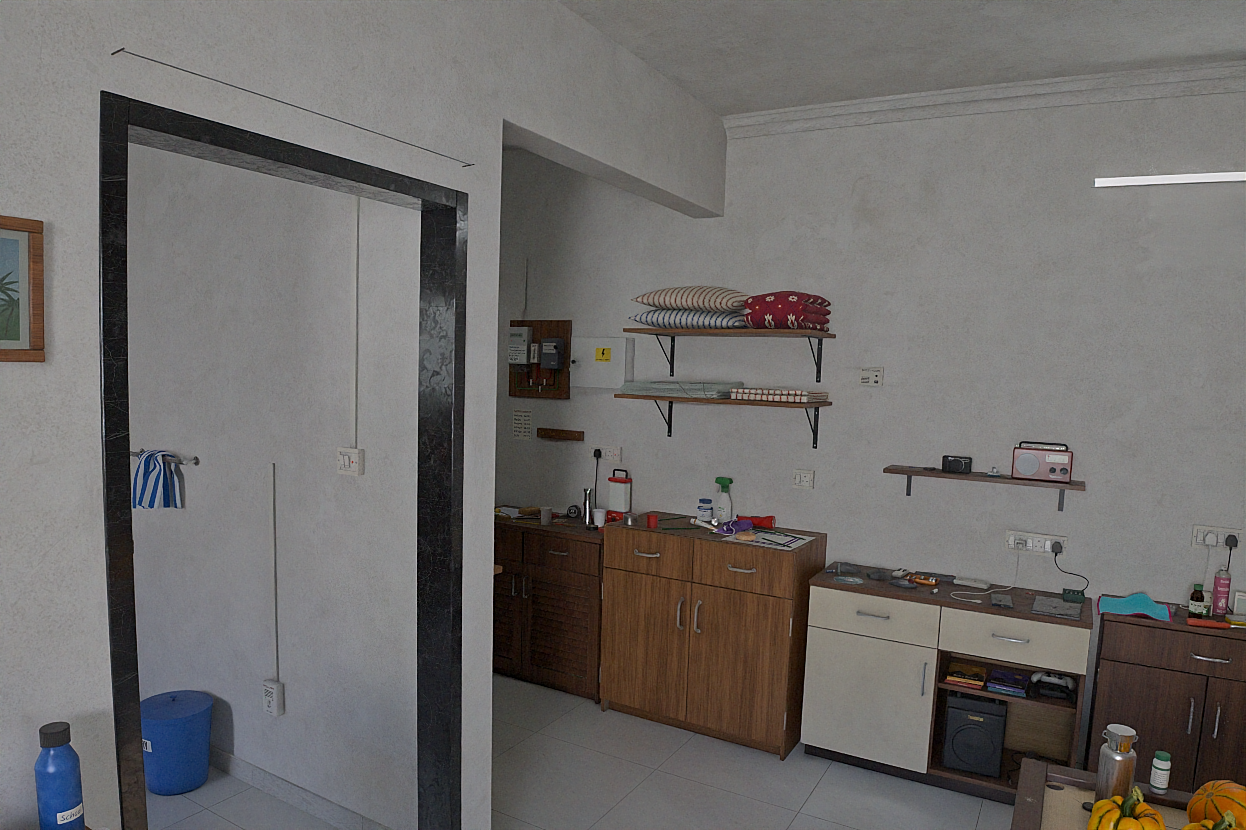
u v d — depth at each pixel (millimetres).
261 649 2885
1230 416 2835
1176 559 2950
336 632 2667
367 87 1896
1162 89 2857
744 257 3753
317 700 2743
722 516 3794
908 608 3086
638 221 4022
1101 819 1553
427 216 2245
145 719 2797
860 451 3538
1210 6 2300
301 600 2749
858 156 3459
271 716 2884
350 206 2511
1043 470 3060
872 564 3540
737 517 3757
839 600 3222
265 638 2868
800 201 3602
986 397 3262
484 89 2260
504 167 4420
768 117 3592
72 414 1377
